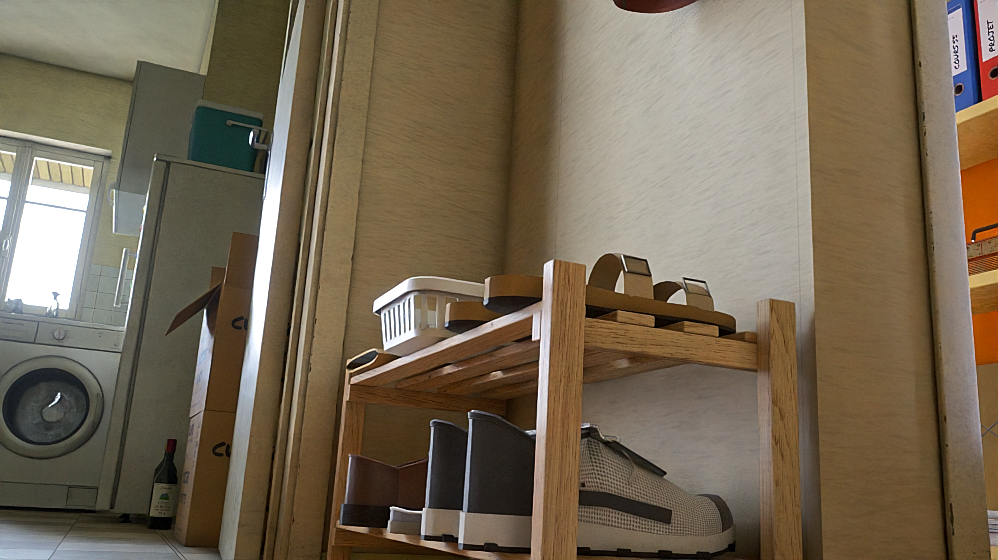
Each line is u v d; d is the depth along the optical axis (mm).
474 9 1618
